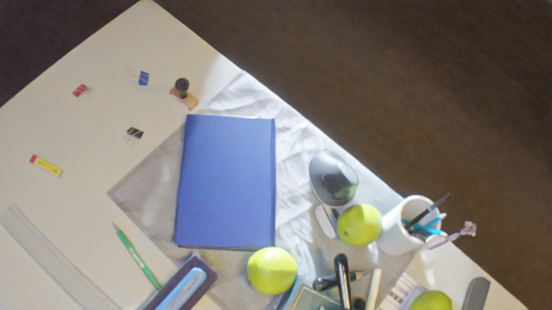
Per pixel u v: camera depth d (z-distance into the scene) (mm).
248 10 1843
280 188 684
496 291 616
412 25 1883
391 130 1611
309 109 1628
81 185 661
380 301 605
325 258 634
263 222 629
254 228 623
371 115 1636
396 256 641
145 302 584
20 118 708
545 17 2037
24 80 1599
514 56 1861
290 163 706
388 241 607
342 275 554
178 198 637
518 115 1695
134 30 816
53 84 746
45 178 660
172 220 646
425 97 1697
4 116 707
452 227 1436
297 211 668
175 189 671
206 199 639
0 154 672
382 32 1845
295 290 546
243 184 655
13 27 1724
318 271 624
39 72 1622
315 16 1856
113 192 660
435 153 1576
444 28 1895
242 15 1827
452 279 626
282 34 1792
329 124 1603
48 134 698
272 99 761
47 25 1738
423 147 1585
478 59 1825
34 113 715
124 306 578
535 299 1304
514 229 1440
